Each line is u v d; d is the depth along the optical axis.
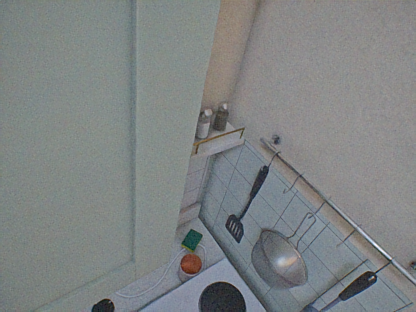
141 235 0.391
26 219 0.257
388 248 0.576
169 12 0.196
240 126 0.836
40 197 0.250
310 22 0.563
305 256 0.781
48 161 0.229
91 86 0.207
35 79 0.181
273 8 0.622
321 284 0.764
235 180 0.941
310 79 0.602
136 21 0.188
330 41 0.542
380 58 0.482
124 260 0.430
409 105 0.469
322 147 0.629
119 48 0.201
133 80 0.222
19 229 0.260
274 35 0.641
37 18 0.160
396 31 0.452
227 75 0.755
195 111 0.283
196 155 0.689
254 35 0.688
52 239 0.297
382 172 0.539
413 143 0.481
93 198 0.292
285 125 0.696
